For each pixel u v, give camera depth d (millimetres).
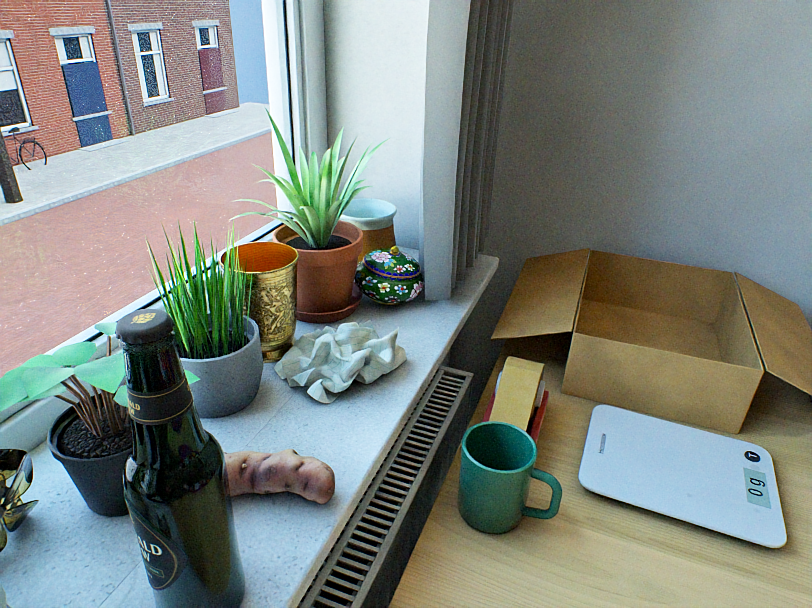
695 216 1022
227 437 560
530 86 1025
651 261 1037
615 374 809
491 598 562
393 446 777
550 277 995
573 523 645
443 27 623
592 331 1010
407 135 896
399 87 867
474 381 1356
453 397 885
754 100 914
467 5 616
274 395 620
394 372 664
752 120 927
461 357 1339
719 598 571
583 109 1010
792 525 653
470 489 610
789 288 1018
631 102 978
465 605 555
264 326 645
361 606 574
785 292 1024
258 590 420
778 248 996
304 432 570
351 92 897
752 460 715
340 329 648
